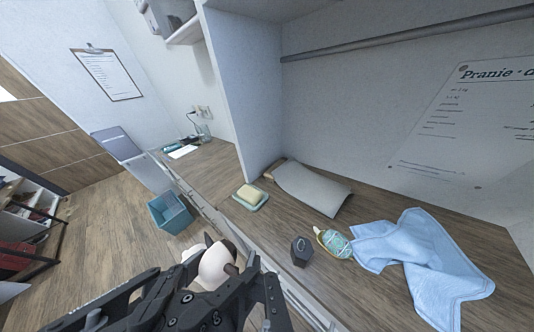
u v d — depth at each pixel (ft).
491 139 0.677
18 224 4.262
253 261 0.429
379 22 0.701
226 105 0.888
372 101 0.896
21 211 4.523
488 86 0.604
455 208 0.933
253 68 0.924
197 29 1.281
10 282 3.150
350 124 1.060
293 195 1.226
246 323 2.456
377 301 0.639
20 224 4.291
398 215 0.968
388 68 0.770
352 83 0.910
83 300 3.020
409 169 0.970
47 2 2.316
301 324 2.372
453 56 0.622
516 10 0.441
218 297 0.250
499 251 0.738
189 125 3.606
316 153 1.427
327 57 0.918
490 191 0.784
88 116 3.082
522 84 0.555
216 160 2.071
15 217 4.176
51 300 3.090
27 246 3.751
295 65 1.075
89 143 6.418
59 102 2.740
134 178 7.017
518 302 0.589
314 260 0.804
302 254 0.677
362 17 0.727
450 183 0.870
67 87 2.749
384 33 0.710
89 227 4.706
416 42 0.664
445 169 0.848
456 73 0.637
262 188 1.359
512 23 0.509
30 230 4.480
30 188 5.577
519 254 0.718
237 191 1.240
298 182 1.358
